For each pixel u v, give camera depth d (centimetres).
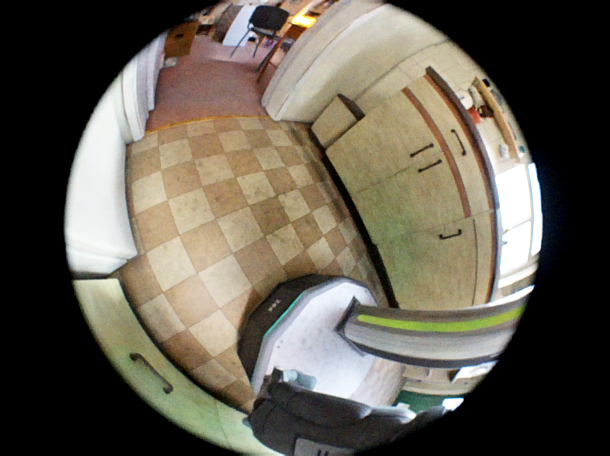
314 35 29.8
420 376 77.2
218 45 70.7
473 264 39.0
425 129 39.3
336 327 33.5
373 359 39.3
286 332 26.4
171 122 40.3
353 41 29.7
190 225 41.0
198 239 41.7
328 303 35.0
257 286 49.3
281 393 5.3
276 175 68.6
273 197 64.2
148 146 32.9
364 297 44.4
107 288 9.3
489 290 28.4
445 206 46.2
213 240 44.8
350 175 78.4
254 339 27.8
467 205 36.9
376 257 94.5
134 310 19.5
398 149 53.1
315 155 92.8
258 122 71.5
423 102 33.0
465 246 42.1
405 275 75.7
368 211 79.8
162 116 36.9
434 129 36.1
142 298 23.6
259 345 24.6
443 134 34.2
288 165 75.3
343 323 34.2
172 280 32.7
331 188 91.8
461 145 28.4
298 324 28.6
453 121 27.4
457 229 44.3
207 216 45.4
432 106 31.1
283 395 5.2
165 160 38.1
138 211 29.3
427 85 26.4
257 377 19.1
